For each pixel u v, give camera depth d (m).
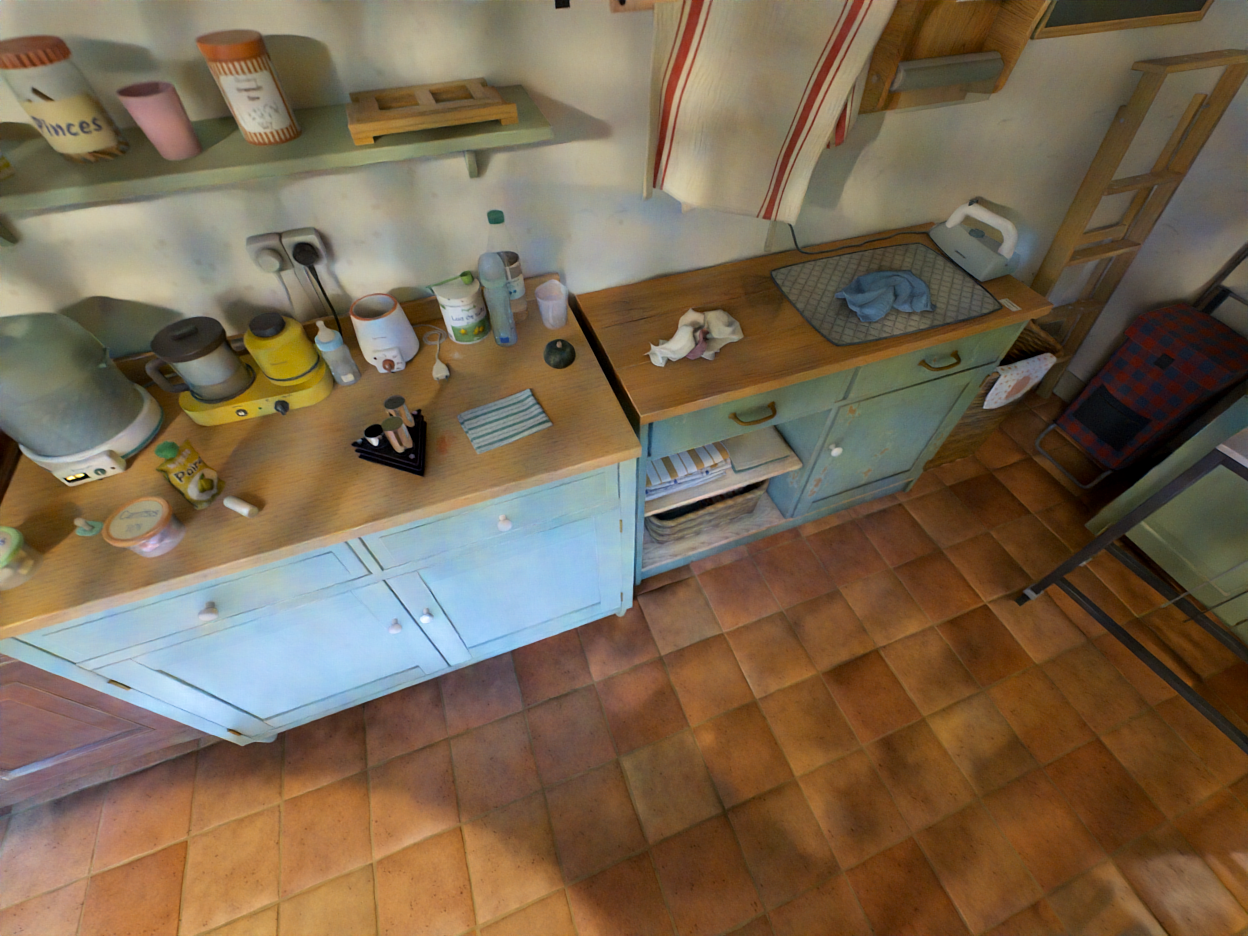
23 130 0.861
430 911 1.313
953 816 1.448
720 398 1.210
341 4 0.885
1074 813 1.455
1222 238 1.834
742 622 1.784
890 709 1.617
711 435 1.344
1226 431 1.553
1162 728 1.593
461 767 1.509
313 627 1.177
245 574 0.964
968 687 1.660
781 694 1.642
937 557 1.946
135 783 1.477
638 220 1.363
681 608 1.813
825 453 1.632
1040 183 1.788
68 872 1.354
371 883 1.346
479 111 0.892
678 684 1.657
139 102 0.753
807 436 1.626
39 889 1.334
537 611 1.513
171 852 1.381
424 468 1.029
